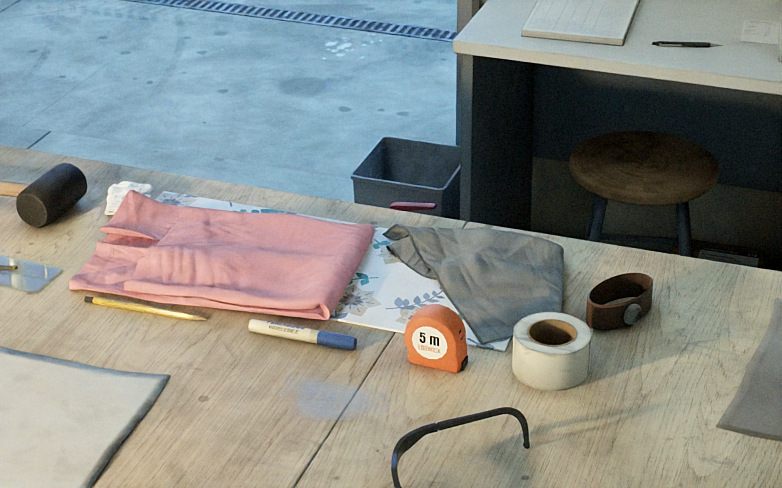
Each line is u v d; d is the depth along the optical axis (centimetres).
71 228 209.3
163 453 163.6
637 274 192.4
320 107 464.2
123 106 464.0
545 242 200.8
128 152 434.5
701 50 307.1
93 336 184.5
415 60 498.7
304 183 417.6
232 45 509.8
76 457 162.5
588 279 197.8
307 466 162.0
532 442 166.0
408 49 507.4
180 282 194.1
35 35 517.3
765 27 318.8
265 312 188.7
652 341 184.4
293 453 163.9
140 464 161.8
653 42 309.2
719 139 360.2
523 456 163.7
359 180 362.6
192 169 425.0
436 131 449.0
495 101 337.1
